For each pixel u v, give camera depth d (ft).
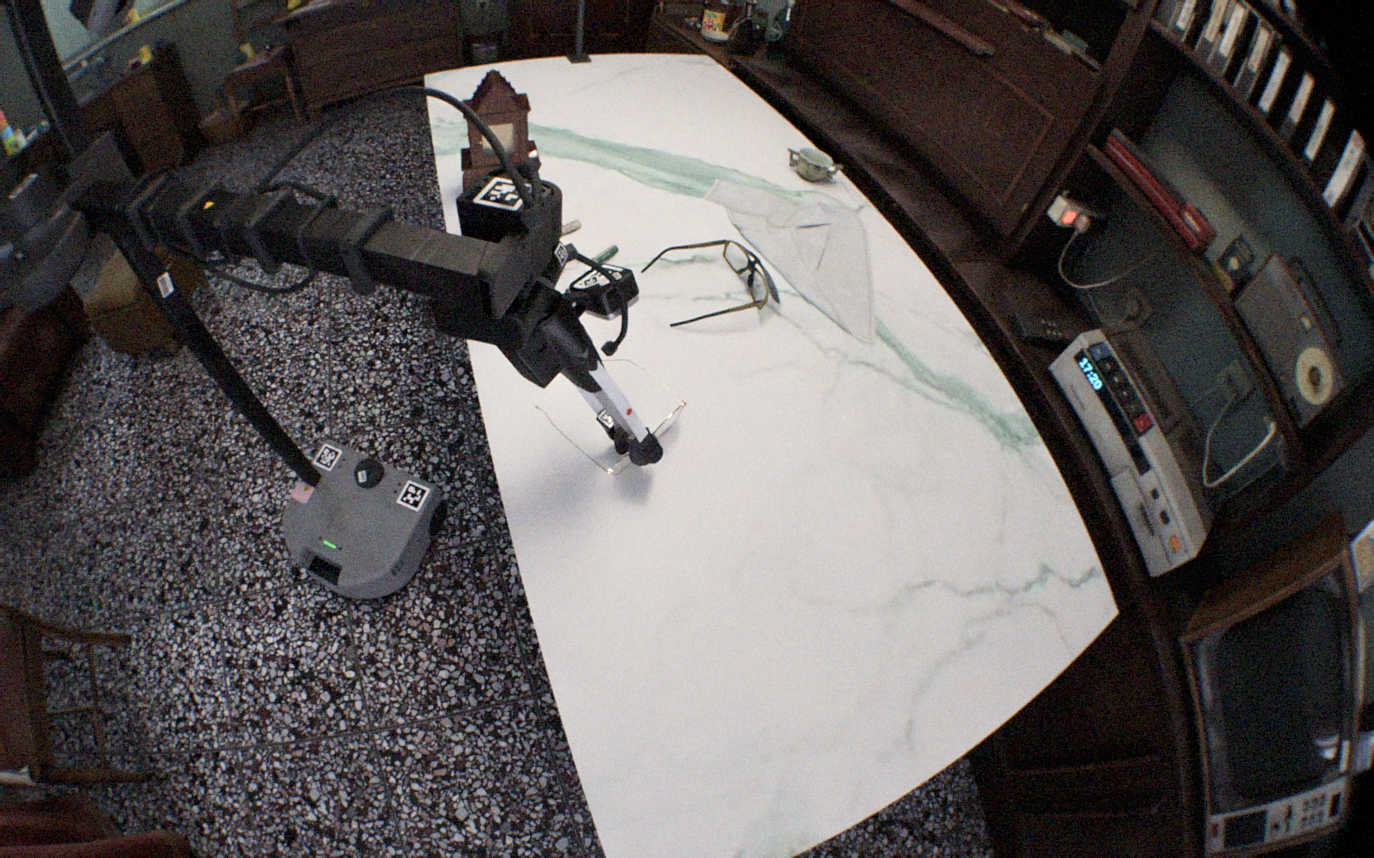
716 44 4.693
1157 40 0.956
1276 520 1.252
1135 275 2.274
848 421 2.182
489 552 4.171
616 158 3.055
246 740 3.229
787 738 1.561
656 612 1.760
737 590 1.809
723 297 2.483
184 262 4.802
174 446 4.410
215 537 4.015
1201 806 1.016
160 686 3.295
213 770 3.047
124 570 3.733
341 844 2.948
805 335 2.405
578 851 3.110
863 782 1.476
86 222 1.126
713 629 1.739
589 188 2.865
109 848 1.794
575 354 1.484
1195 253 1.441
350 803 3.124
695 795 1.467
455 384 4.914
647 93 3.626
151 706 3.190
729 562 1.857
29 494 3.922
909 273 2.746
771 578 1.834
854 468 2.071
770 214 2.830
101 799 2.605
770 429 2.135
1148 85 1.293
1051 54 1.660
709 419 2.139
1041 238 2.626
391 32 6.825
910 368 2.368
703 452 2.065
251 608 3.759
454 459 4.542
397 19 6.636
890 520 1.966
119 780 2.460
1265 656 0.837
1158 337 2.212
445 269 0.932
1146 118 1.551
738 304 2.467
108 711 3.057
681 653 1.696
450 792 3.261
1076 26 1.709
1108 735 1.886
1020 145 2.260
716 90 3.781
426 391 4.861
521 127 2.369
